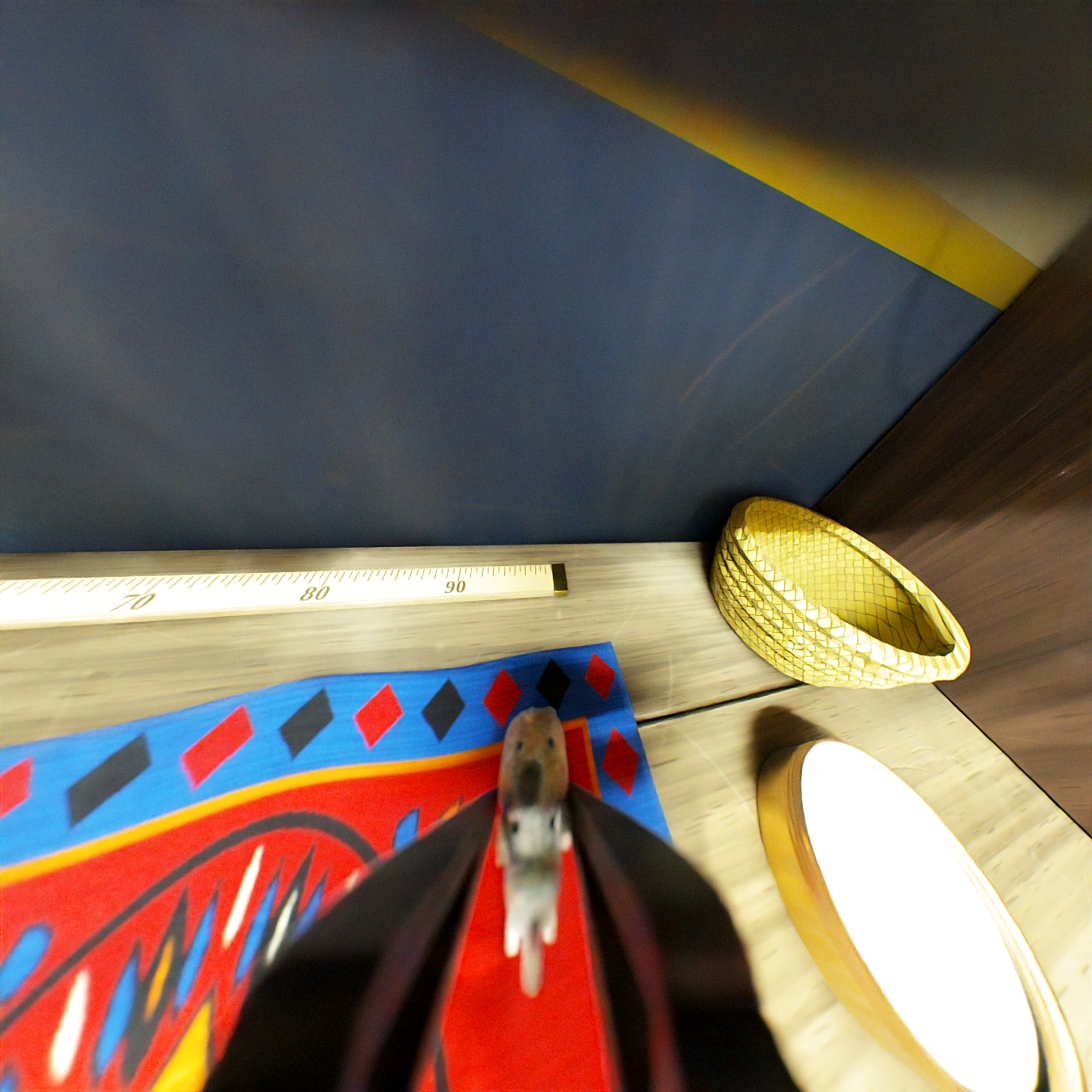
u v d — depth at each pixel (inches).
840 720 7.33
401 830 4.41
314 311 4.77
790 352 7.17
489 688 6.18
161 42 3.02
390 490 7.51
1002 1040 3.52
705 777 5.79
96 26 2.89
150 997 3.11
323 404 5.77
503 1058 3.26
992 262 6.63
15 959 3.10
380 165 3.89
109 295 4.16
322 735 5.04
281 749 4.79
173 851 3.83
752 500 9.70
